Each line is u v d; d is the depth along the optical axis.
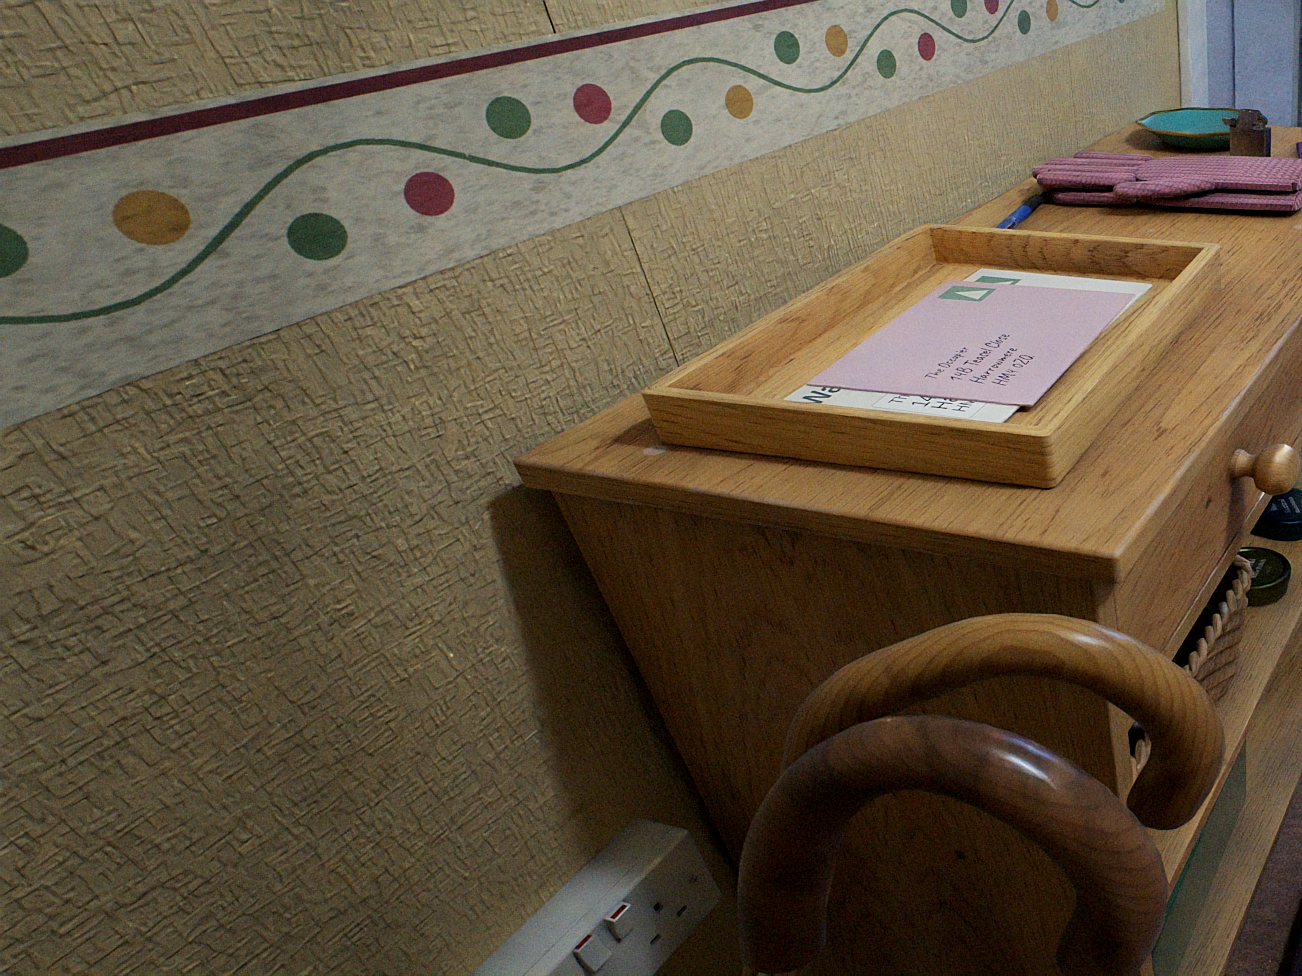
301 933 0.503
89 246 0.384
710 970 0.787
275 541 0.460
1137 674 0.344
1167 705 0.348
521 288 0.543
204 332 0.421
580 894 0.638
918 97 0.815
